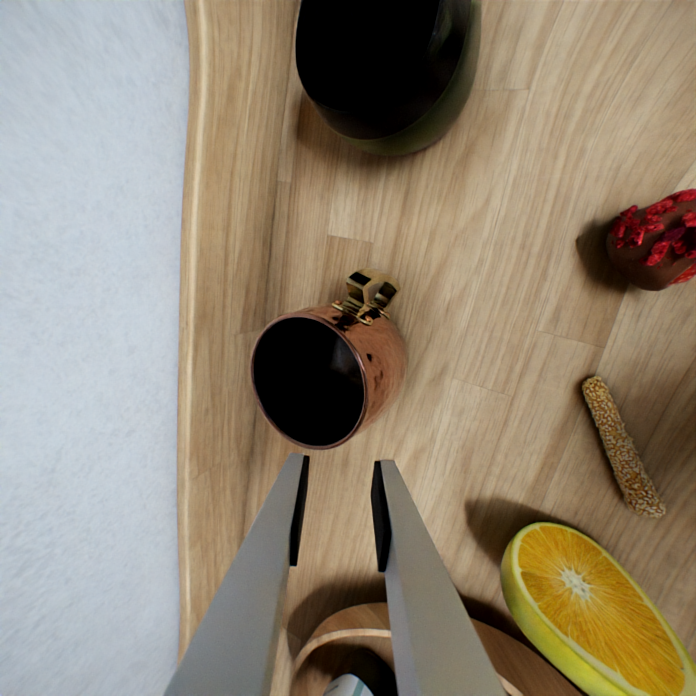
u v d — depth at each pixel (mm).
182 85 232
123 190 221
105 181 210
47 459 227
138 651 356
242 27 239
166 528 341
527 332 245
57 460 232
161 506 328
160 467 314
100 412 251
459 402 276
